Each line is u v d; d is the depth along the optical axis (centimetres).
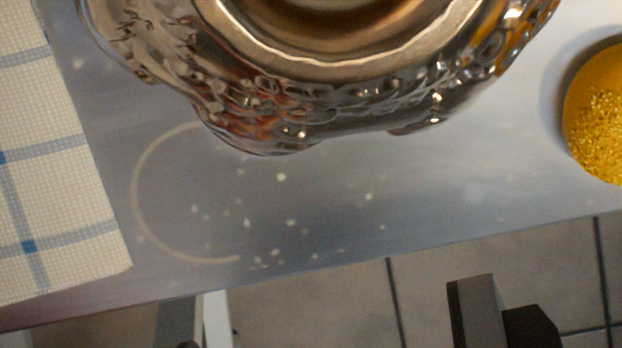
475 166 58.7
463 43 47.3
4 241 57.9
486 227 60.0
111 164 57.5
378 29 46.8
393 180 58.7
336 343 164.4
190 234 59.1
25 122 55.8
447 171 58.7
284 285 160.6
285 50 46.3
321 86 47.0
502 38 49.2
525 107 57.8
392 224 59.6
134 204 58.4
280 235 59.5
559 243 160.8
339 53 46.5
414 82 47.4
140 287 60.0
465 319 15.3
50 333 161.1
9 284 58.7
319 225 59.4
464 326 15.2
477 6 46.1
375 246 60.0
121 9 48.3
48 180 56.9
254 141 52.9
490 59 49.8
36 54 54.4
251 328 162.7
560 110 57.9
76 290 59.9
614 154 55.2
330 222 59.4
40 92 55.2
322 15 47.7
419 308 163.2
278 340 163.7
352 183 58.7
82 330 161.3
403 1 47.0
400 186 58.9
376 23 47.0
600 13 56.2
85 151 56.8
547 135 58.4
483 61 49.8
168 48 48.7
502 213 59.8
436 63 47.4
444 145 58.2
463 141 58.2
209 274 60.0
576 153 56.6
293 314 162.3
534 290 163.2
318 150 57.9
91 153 56.9
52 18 54.7
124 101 56.4
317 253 60.0
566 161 58.9
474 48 48.5
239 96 48.8
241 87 48.3
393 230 59.7
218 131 53.9
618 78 54.5
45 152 56.5
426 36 46.4
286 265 60.1
